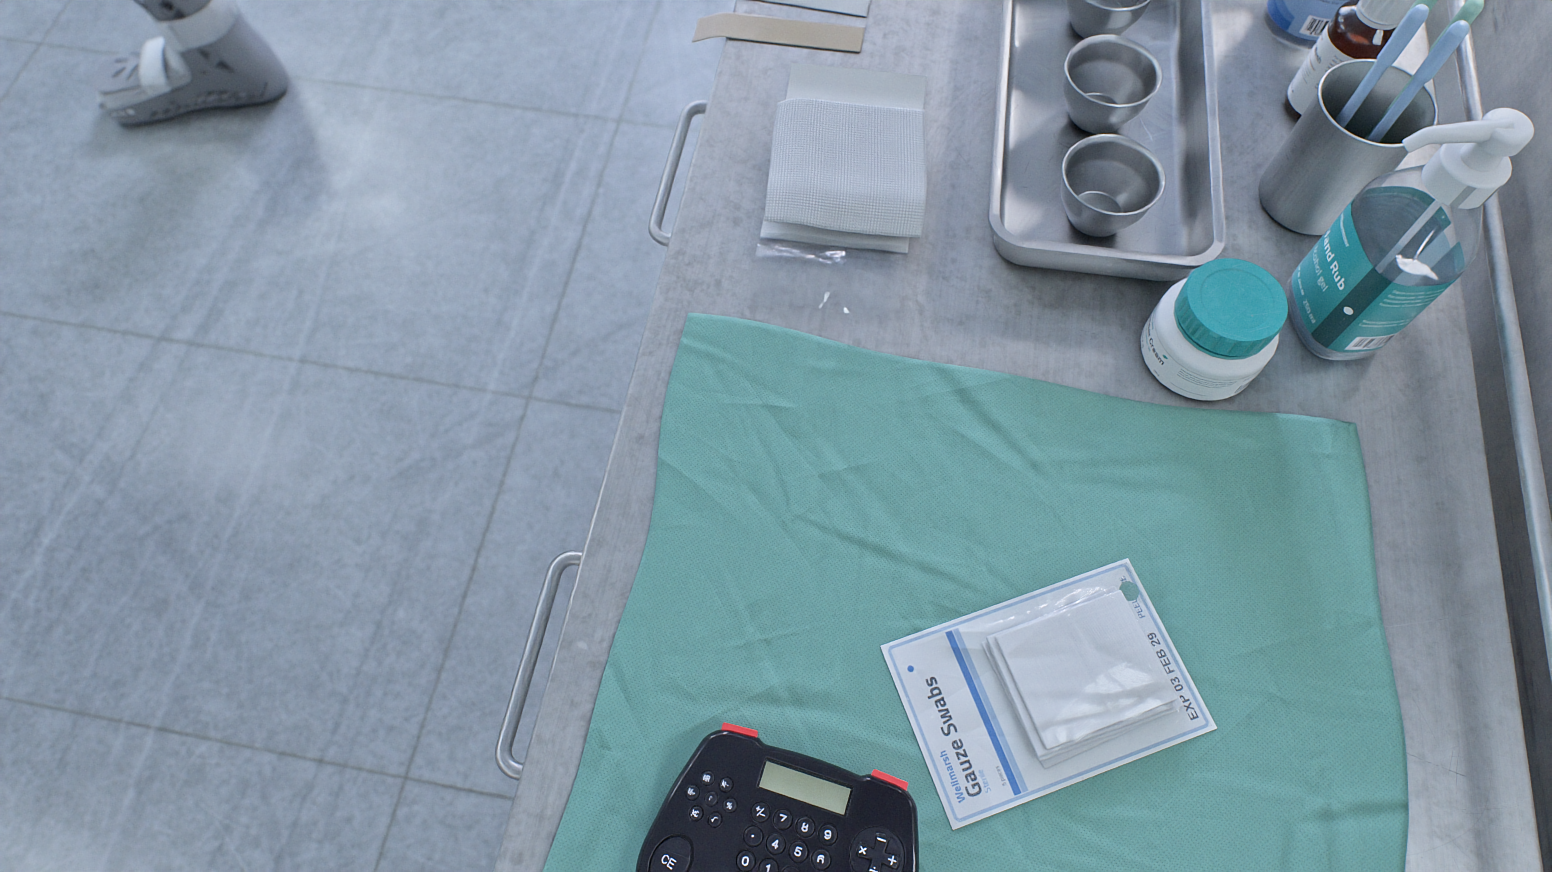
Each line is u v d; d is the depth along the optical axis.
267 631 1.436
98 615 1.450
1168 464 0.554
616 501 0.551
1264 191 0.626
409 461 1.550
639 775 0.486
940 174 0.647
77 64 1.928
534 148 1.820
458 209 1.762
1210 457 0.556
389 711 1.384
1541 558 0.480
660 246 1.721
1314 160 0.576
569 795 0.484
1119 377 0.580
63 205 1.778
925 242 0.624
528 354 1.630
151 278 1.707
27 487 1.540
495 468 1.542
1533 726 0.597
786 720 0.497
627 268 1.702
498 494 1.523
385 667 1.411
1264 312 0.529
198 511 1.518
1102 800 0.479
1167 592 0.522
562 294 1.680
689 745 0.492
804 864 0.448
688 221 0.634
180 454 1.561
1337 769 0.483
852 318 0.600
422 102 1.872
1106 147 0.609
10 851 1.312
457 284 1.692
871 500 0.547
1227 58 0.688
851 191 0.614
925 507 0.545
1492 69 0.750
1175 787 0.481
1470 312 0.728
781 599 0.524
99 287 1.700
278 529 1.504
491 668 1.408
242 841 1.313
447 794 1.335
